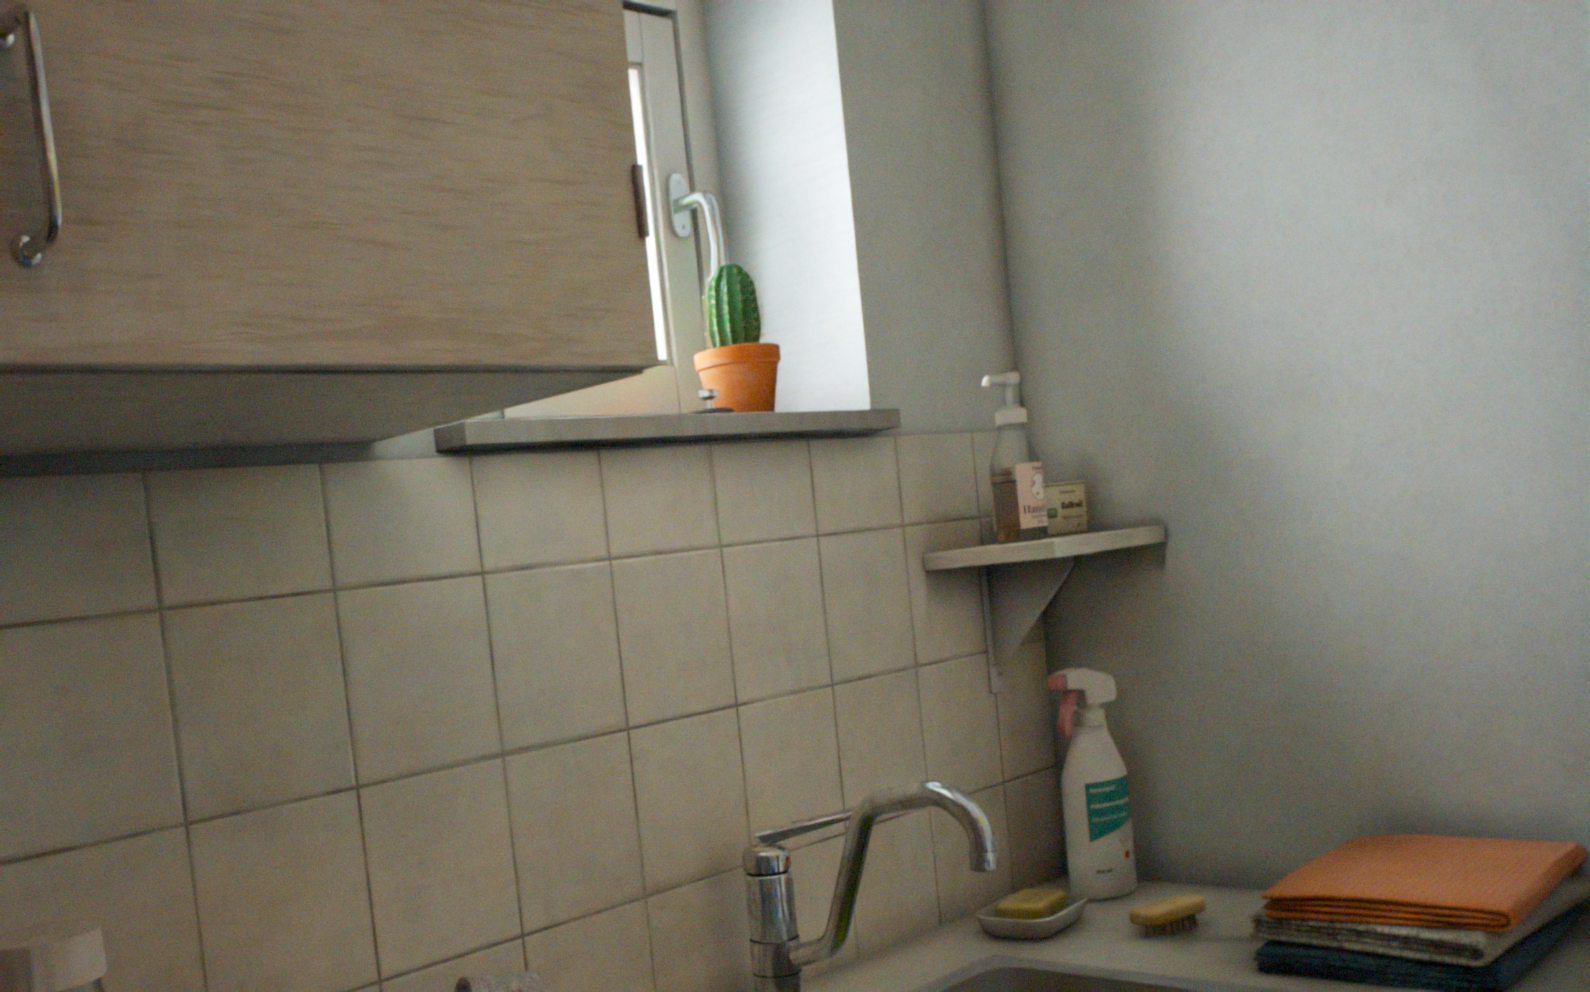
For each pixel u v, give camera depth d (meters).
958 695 1.742
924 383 1.727
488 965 1.286
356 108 0.835
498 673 1.301
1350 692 1.605
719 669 1.482
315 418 1.028
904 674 1.676
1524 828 1.497
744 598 1.508
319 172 0.818
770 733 1.528
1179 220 1.682
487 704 1.293
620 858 1.389
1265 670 1.670
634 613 1.409
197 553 1.119
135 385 0.797
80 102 0.731
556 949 1.335
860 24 1.668
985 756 1.774
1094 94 1.739
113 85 0.742
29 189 0.713
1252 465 1.654
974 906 1.751
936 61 1.760
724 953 1.475
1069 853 1.742
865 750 1.627
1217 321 1.664
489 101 0.897
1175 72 1.667
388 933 1.220
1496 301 1.462
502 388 0.986
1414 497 1.537
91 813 1.061
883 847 1.643
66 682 1.052
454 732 1.269
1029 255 1.823
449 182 0.876
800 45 1.673
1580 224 1.404
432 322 0.865
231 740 1.133
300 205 0.810
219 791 1.126
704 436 1.444
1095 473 1.792
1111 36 1.716
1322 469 1.600
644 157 1.717
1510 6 1.425
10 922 1.022
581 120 0.944
